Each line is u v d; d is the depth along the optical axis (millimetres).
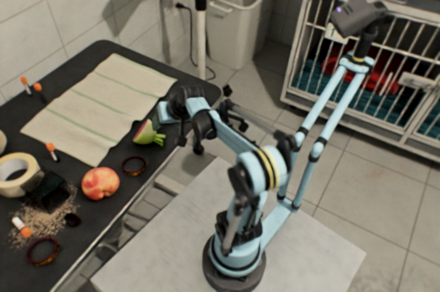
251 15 2094
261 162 558
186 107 839
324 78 2083
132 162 1139
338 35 1662
